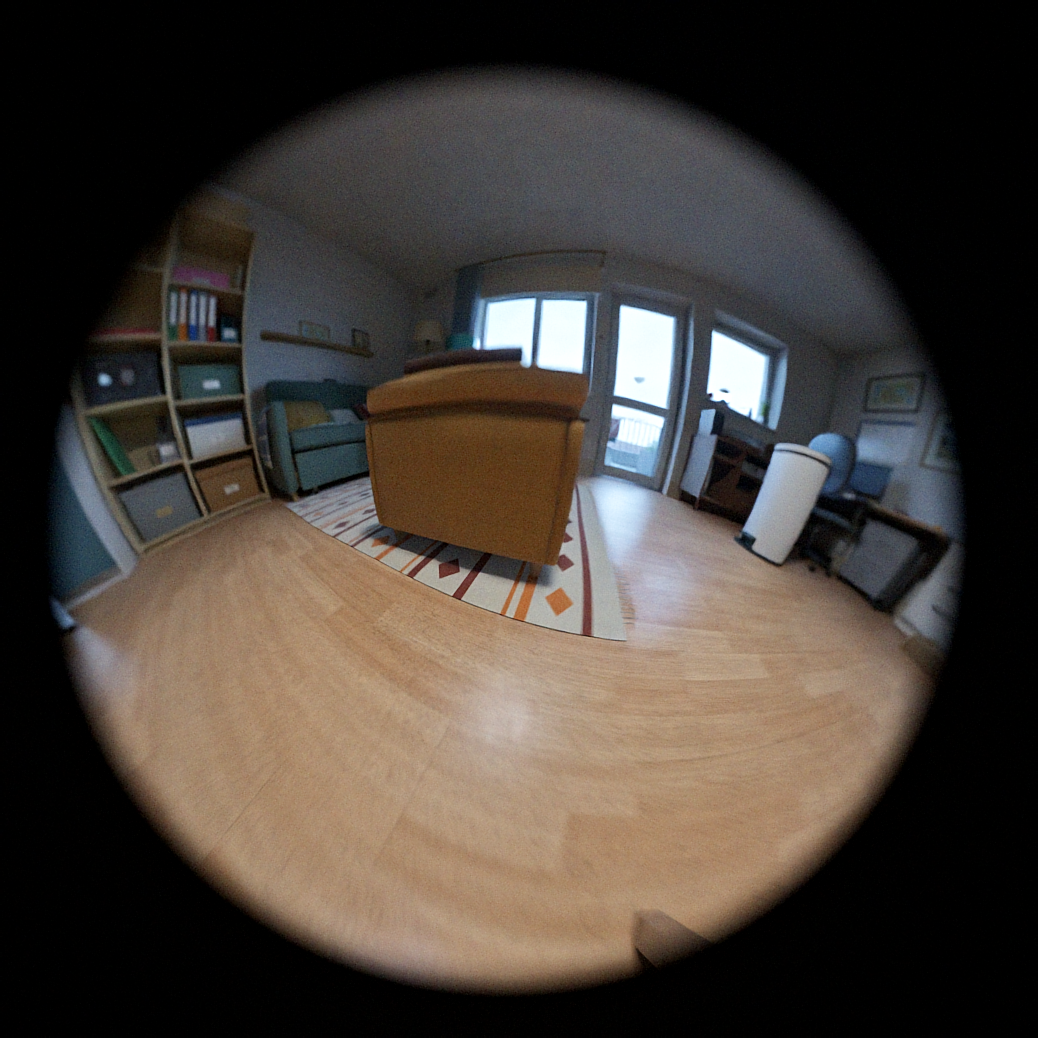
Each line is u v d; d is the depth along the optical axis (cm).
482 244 73.2
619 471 184.6
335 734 10.7
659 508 110.7
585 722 16.6
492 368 24.4
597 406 153.6
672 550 58.8
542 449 28.5
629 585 41.9
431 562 44.9
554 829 5.7
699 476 116.9
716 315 61.4
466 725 16.3
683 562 51.4
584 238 55.5
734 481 97.9
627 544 61.0
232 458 53.6
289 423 71.3
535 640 29.1
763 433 85.9
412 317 151.4
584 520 75.6
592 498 107.9
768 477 50.6
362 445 107.9
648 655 24.5
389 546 48.8
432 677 21.6
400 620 29.5
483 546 39.9
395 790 7.8
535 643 28.6
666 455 157.0
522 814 7.3
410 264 86.0
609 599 37.3
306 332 65.8
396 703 17.0
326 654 19.6
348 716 13.3
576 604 36.1
